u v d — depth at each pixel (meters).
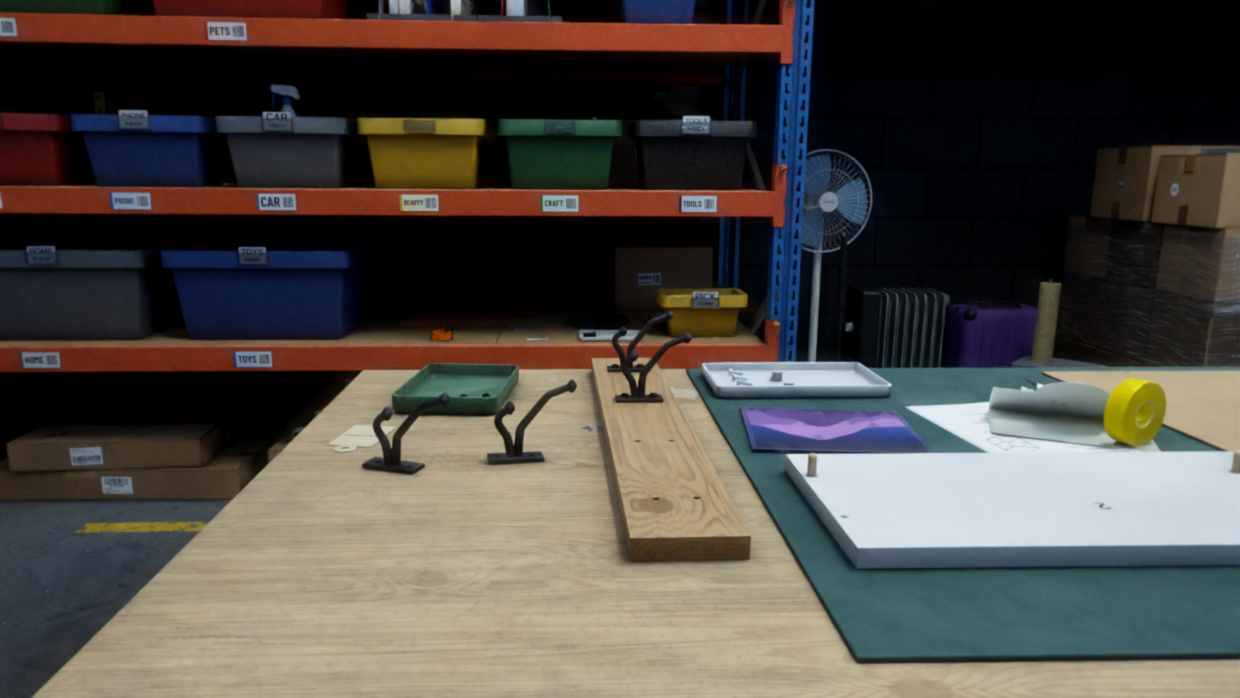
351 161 3.049
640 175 3.066
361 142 3.448
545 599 0.569
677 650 0.510
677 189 2.939
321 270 2.926
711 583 0.593
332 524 0.687
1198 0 4.016
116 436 3.062
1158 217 3.305
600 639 0.522
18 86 3.664
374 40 2.691
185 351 2.864
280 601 0.566
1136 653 0.505
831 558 0.622
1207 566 0.616
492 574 0.604
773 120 4.044
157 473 3.032
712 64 3.610
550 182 2.913
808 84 2.777
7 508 2.978
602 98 3.993
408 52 3.291
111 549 2.663
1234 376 1.169
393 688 0.472
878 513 0.662
